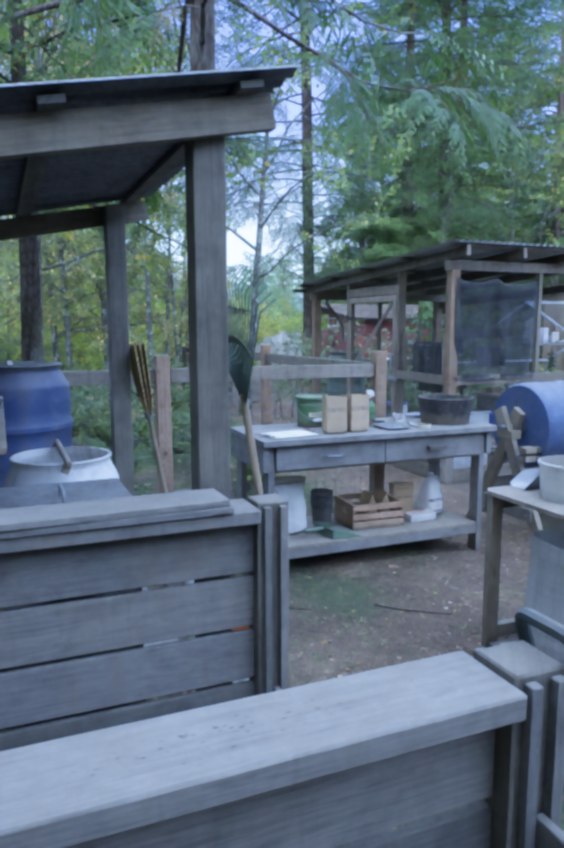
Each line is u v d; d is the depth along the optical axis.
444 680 0.931
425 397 4.621
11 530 1.551
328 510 4.378
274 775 0.761
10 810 0.682
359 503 4.506
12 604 1.647
